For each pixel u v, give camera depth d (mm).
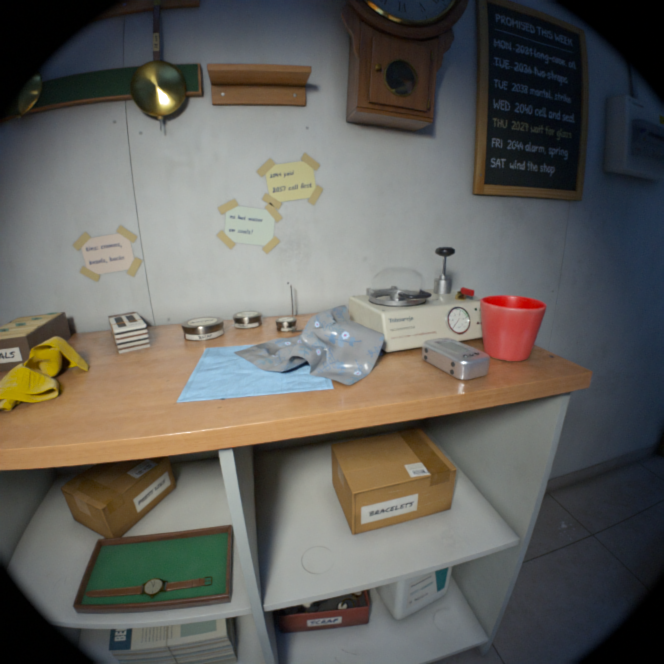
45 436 387
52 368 538
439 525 743
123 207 751
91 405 462
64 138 673
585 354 1230
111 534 681
